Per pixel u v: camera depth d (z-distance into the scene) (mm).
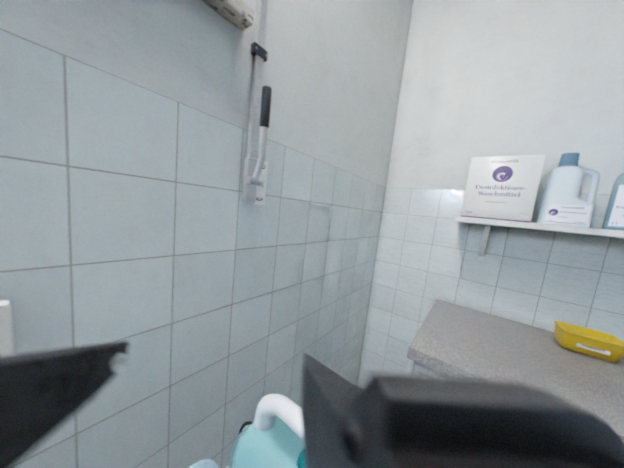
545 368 717
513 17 1026
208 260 541
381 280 1436
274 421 413
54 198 332
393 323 1403
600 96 888
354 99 943
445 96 1193
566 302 965
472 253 1152
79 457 405
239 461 378
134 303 434
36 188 317
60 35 313
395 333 1398
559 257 972
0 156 290
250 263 644
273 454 364
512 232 1058
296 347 899
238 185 573
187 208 483
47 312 345
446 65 1184
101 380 87
